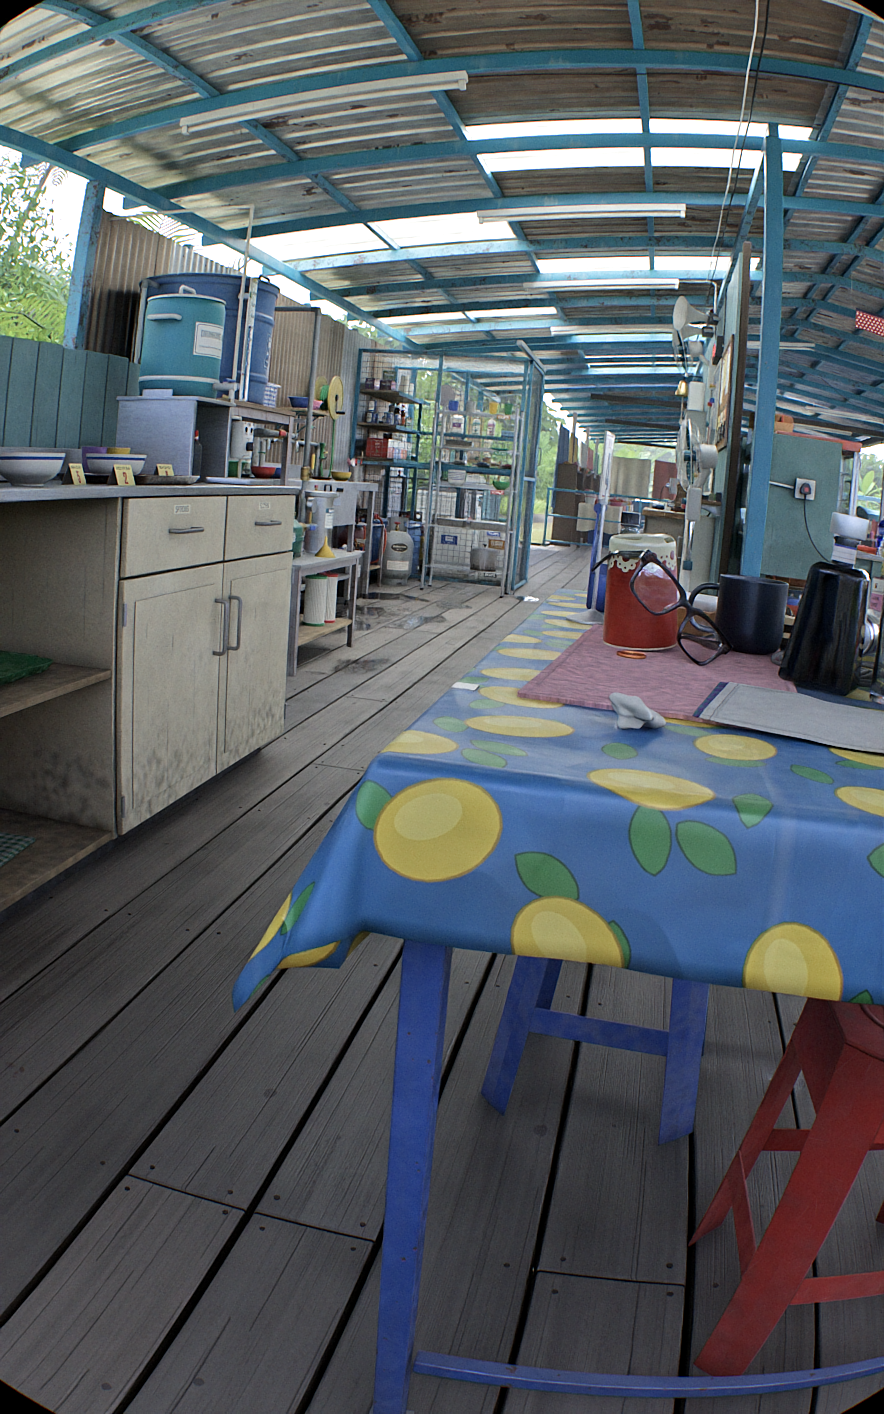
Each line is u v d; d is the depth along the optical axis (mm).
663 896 583
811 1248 829
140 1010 1627
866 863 557
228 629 2709
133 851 2326
